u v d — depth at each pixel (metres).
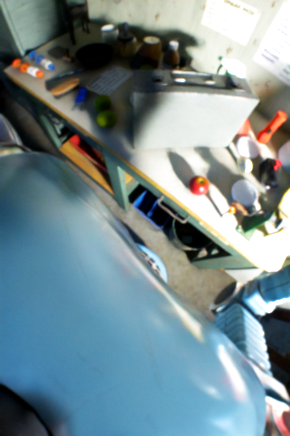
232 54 0.656
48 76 0.702
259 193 0.668
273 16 0.445
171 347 0.060
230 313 0.330
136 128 0.543
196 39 0.685
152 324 0.062
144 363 0.050
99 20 0.832
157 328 0.062
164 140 0.622
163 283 0.102
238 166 0.678
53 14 0.694
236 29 0.558
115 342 0.051
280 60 0.558
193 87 0.446
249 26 0.521
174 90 0.433
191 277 1.429
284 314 1.180
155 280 0.092
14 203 0.059
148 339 0.057
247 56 0.626
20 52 0.718
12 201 0.059
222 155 0.689
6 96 1.665
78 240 0.066
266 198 0.667
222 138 0.646
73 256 0.060
